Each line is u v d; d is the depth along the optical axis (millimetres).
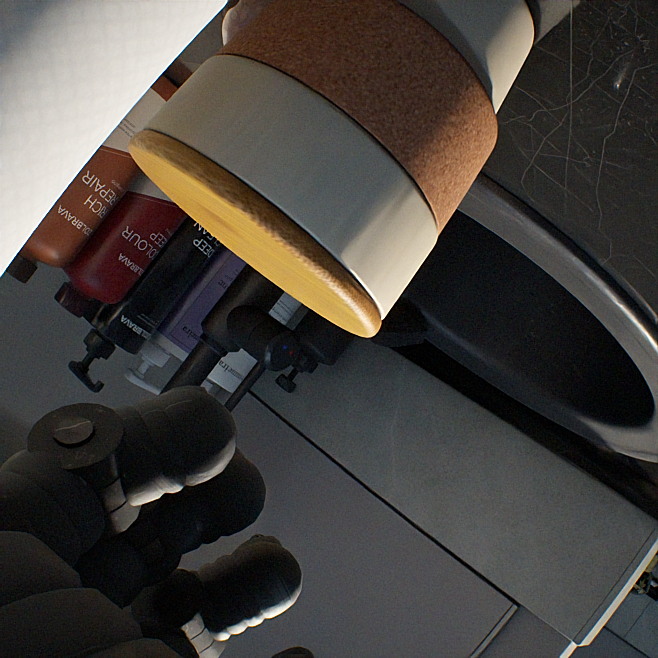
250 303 650
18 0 250
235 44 177
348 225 164
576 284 352
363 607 753
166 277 686
